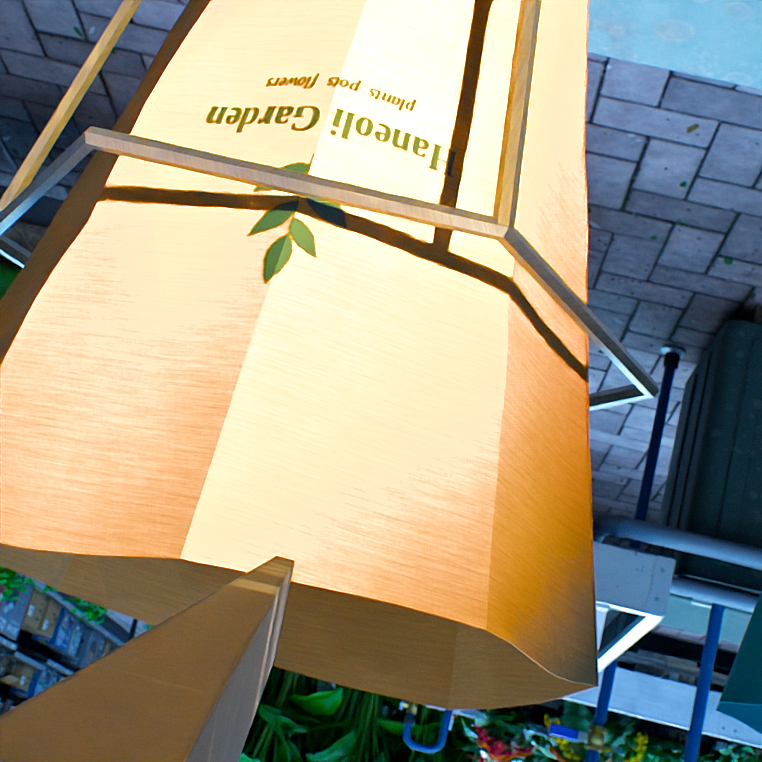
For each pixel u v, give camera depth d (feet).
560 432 1.465
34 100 9.951
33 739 0.287
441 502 1.248
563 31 1.593
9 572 9.962
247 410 1.210
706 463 9.817
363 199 1.251
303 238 1.290
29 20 8.898
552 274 1.315
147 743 0.295
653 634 18.305
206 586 1.777
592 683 1.439
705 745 18.205
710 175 8.630
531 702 1.519
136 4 1.678
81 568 1.714
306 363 1.242
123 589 1.736
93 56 1.651
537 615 1.340
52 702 0.301
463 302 1.333
